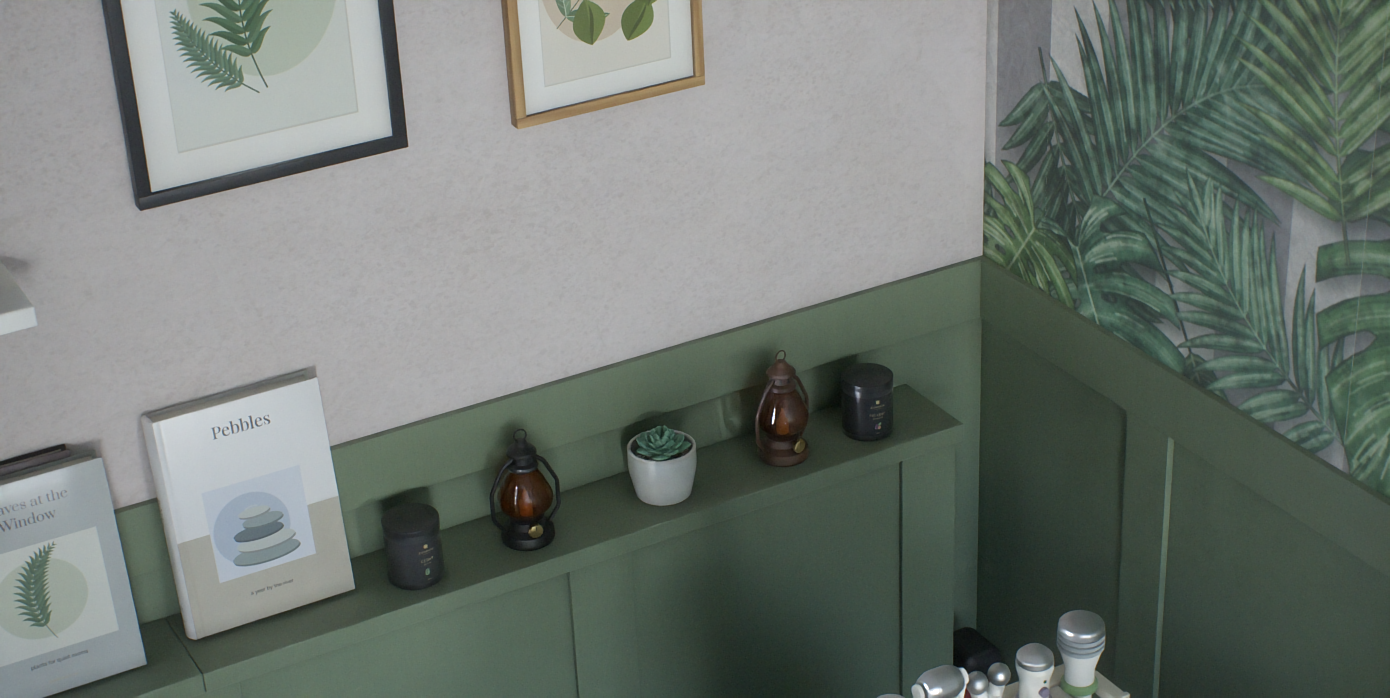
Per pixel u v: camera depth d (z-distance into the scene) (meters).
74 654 2.468
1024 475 3.049
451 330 2.641
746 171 2.760
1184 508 2.753
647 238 2.726
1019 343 2.977
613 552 2.714
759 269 2.827
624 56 2.601
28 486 2.397
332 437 2.618
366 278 2.560
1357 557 2.497
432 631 2.651
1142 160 2.648
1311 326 2.464
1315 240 2.423
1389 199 2.310
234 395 2.524
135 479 2.514
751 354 2.859
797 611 2.924
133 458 2.503
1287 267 2.473
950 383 3.059
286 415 2.531
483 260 2.626
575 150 2.630
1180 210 2.610
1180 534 2.773
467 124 2.548
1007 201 2.915
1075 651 2.132
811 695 2.995
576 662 2.768
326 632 2.558
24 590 2.424
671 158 2.699
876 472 2.899
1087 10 2.666
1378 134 2.300
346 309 2.562
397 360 2.621
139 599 2.575
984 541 3.184
